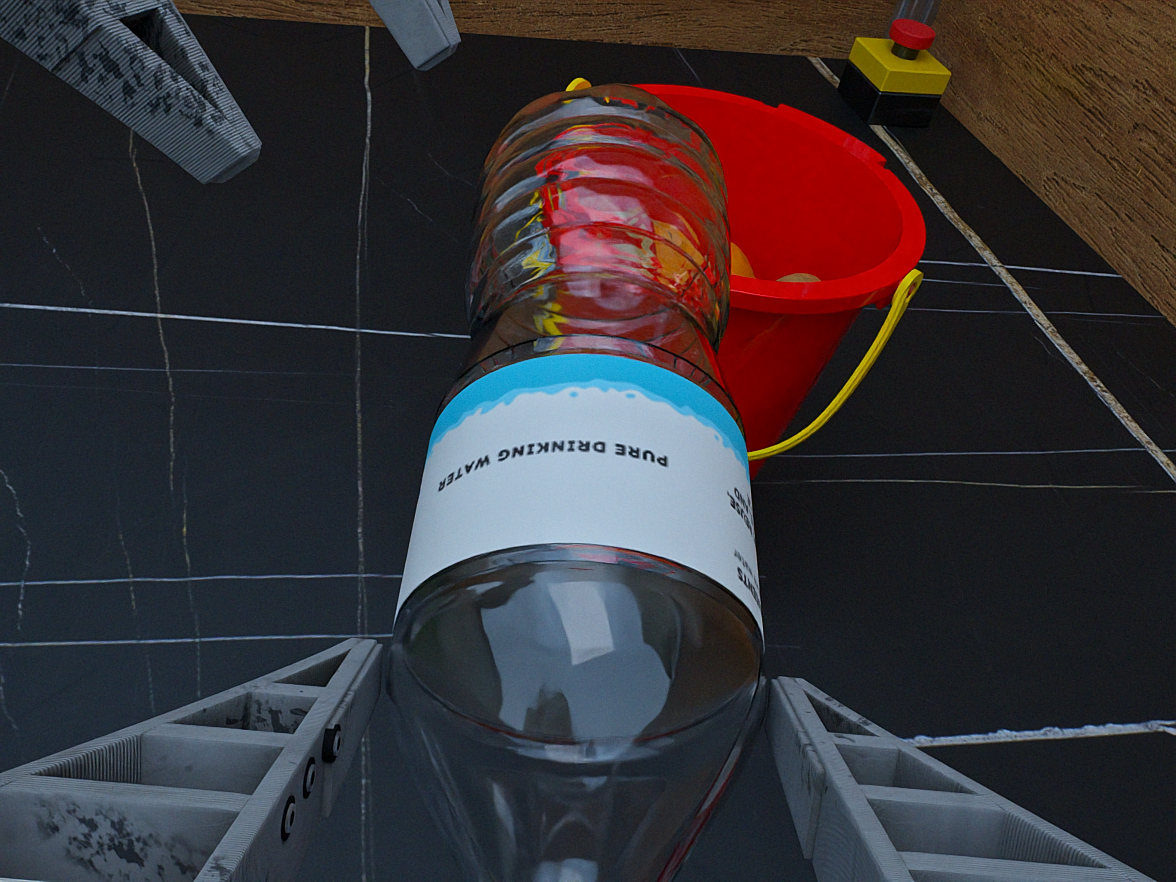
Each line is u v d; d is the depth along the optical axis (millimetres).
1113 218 815
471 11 904
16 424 490
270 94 769
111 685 402
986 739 461
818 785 127
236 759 118
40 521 452
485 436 163
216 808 103
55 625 417
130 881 105
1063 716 479
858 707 461
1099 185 826
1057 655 506
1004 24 916
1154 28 769
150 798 104
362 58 841
